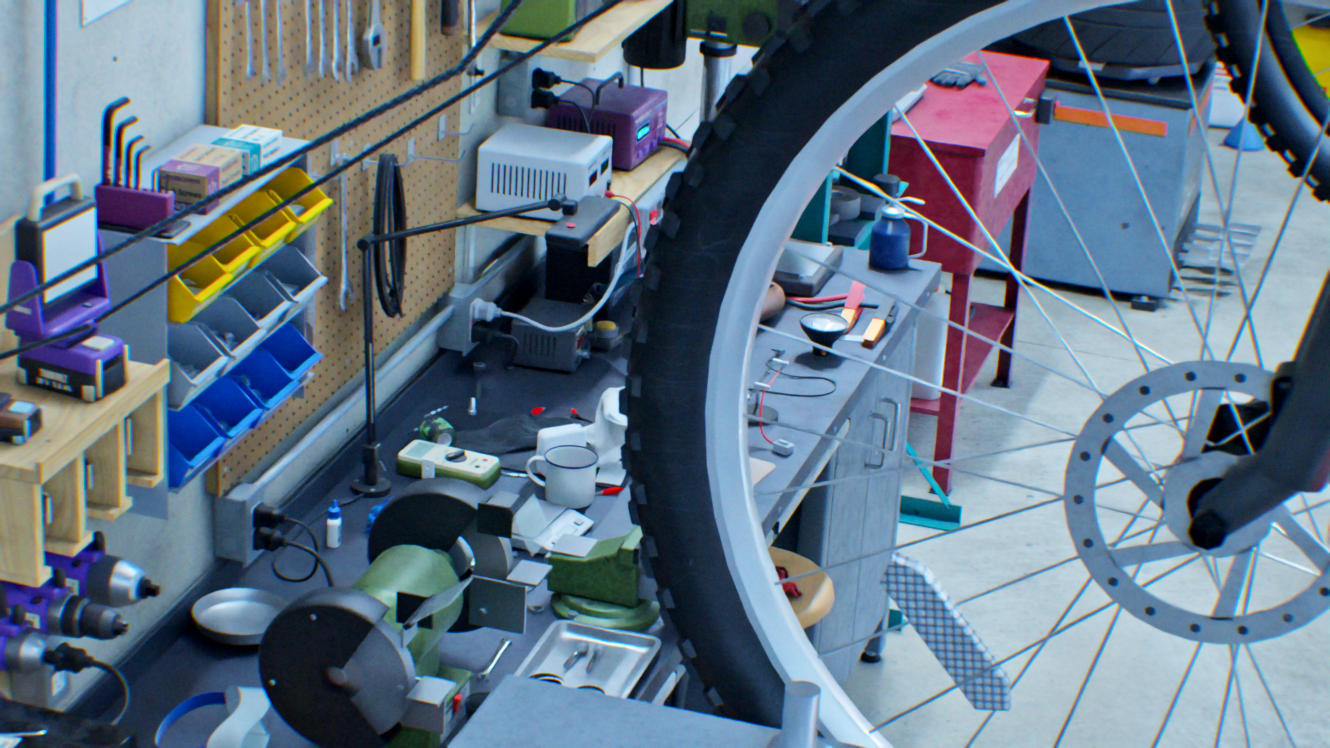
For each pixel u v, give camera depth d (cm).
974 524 157.7
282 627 397.0
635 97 557.7
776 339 561.9
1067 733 614.2
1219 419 155.8
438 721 402.1
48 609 369.7
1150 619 153.9
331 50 455.6
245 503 447.0
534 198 524.1
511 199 525.4
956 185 686.5
